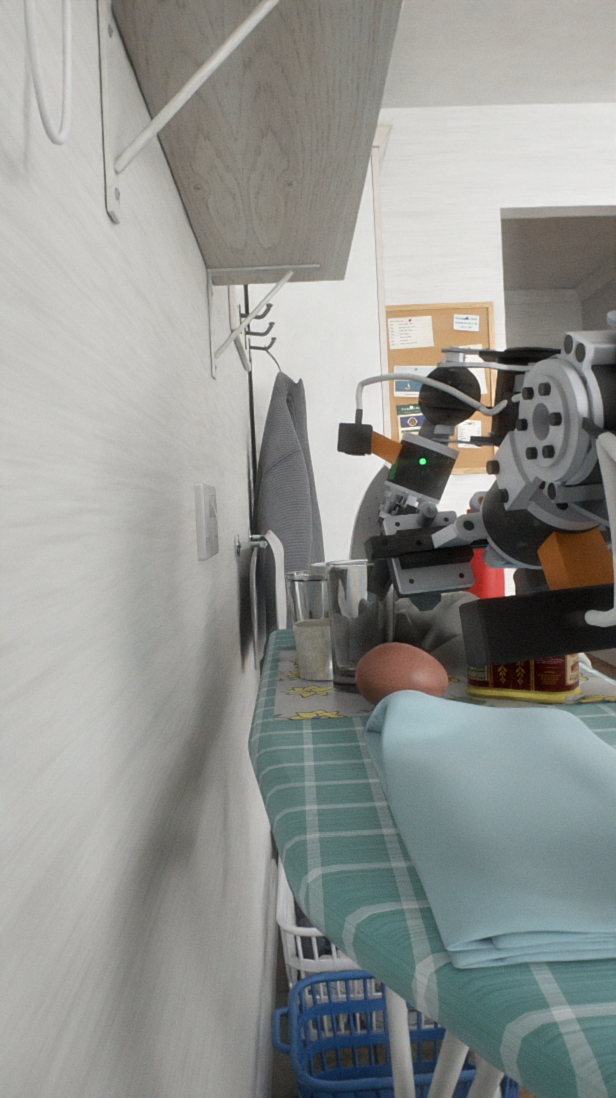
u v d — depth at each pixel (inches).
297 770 21.87
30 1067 11.66
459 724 23.65
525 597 14.41
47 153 14.85
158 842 22.70
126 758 19.24
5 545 11.92
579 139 106.85
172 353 30.09
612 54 94.54
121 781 18.59
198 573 34.91
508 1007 11.23
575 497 14.12
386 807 18.87
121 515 20.02
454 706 24.91
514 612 14.33
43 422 14.03
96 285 18.40
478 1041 11.44
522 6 84.51
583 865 14.53
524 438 14.19
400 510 28.00
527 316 206.30
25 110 13.61
